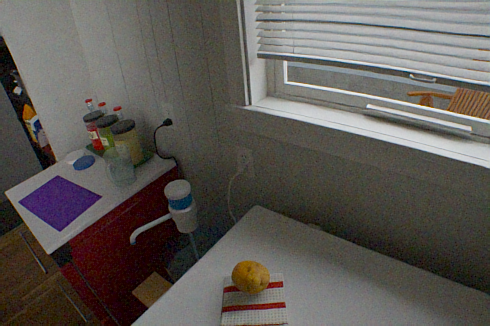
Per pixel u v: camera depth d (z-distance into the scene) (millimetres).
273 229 804
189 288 659
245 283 582
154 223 892
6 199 3334
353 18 589
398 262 662
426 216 665
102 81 1327
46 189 1049
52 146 1338
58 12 1163
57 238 818
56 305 1514
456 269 675
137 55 1053
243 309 595
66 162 1219
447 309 539
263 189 990
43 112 1241
